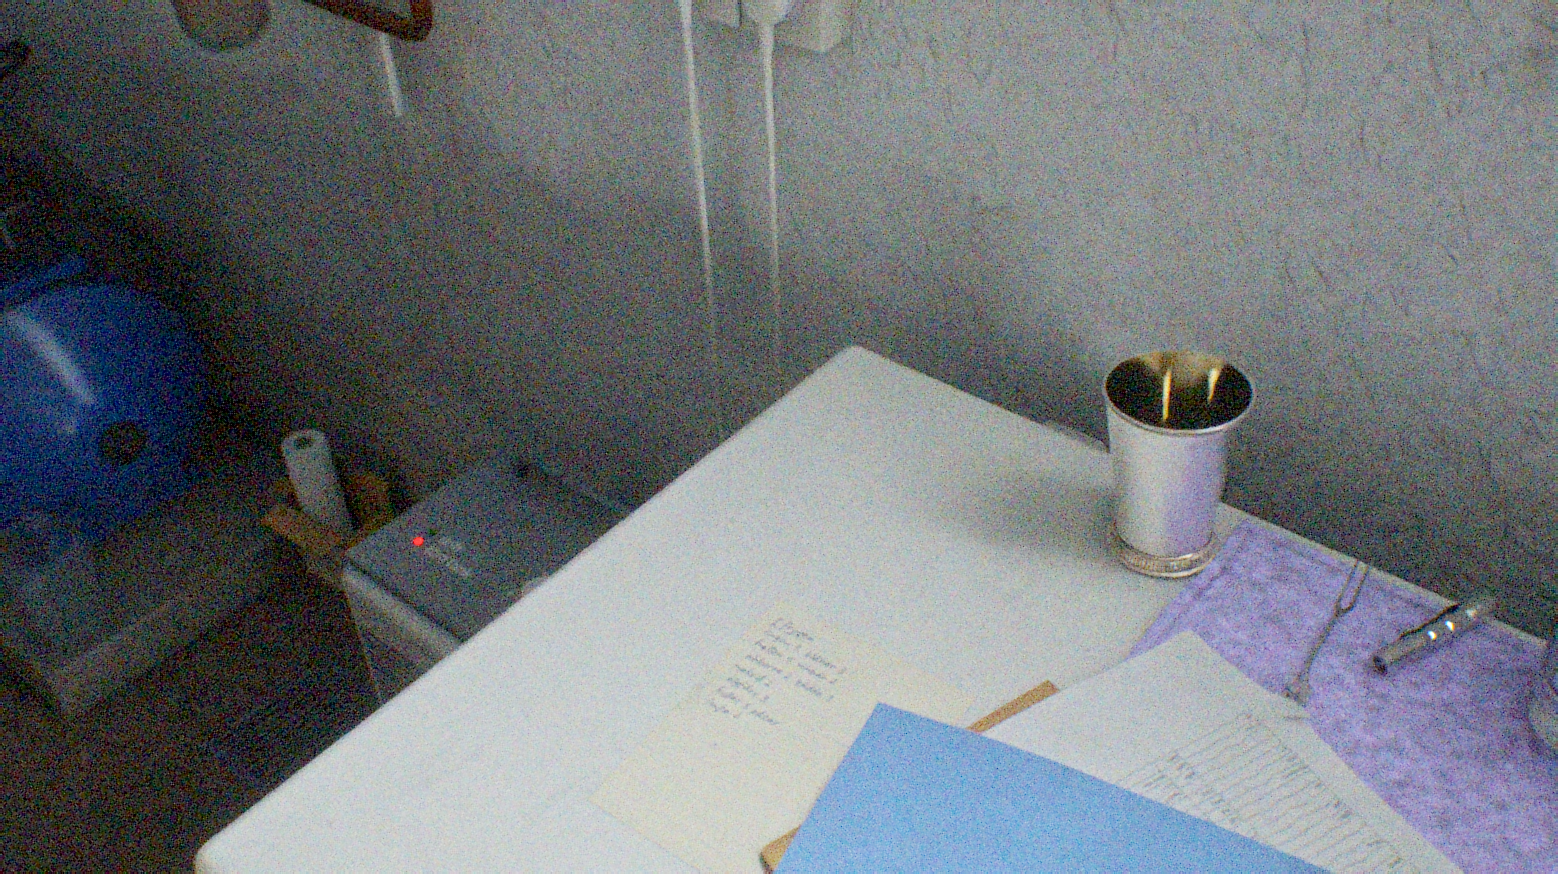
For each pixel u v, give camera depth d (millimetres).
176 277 2318
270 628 2121
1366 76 883
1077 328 1130
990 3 1031
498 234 1622
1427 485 1001
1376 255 938
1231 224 994
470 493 1537
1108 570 943
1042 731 832
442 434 1984
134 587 2072
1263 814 786
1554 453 930
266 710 1996
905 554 962
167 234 2249
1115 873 758
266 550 2143
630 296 1513
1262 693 844
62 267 1945
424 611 1408
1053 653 889
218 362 2392
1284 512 1092
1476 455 965
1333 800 793
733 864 780
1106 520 980
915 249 1202
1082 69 1008
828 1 1086
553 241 1555
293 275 2031
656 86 1313
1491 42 828
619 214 1451
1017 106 1060
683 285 1441
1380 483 1024
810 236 1279
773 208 1205
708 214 1357
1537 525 964
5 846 1847
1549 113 828
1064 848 770
